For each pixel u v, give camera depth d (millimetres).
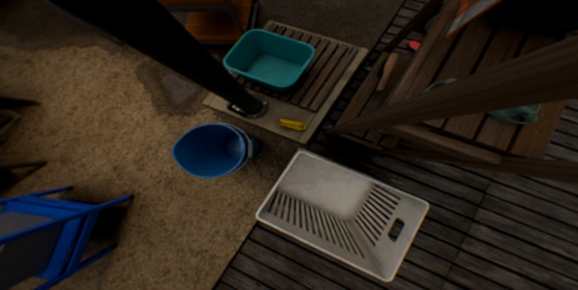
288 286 531
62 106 734
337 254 340
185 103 700
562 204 533
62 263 456
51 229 452
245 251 559
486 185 559
